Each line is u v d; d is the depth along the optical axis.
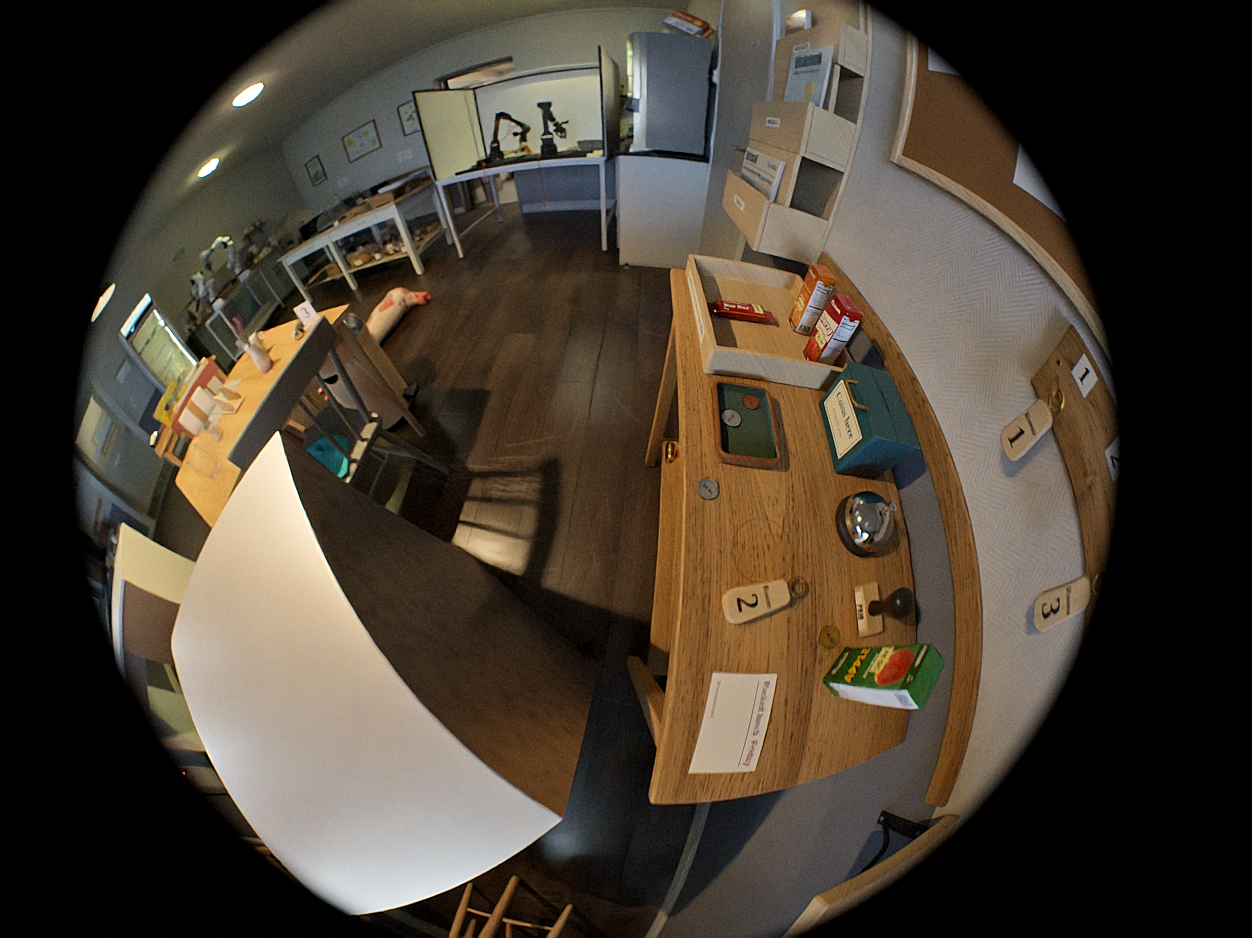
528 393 1.442
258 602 0.184
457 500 1.175
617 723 0.749
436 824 0.099
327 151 1.944
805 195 0.464
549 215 2.865
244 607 0.177
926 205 0.162
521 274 2.082
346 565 0.250
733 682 0.211
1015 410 0.106
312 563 0.215
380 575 0.306
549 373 1.504
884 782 0.110
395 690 0.164
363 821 0.079
